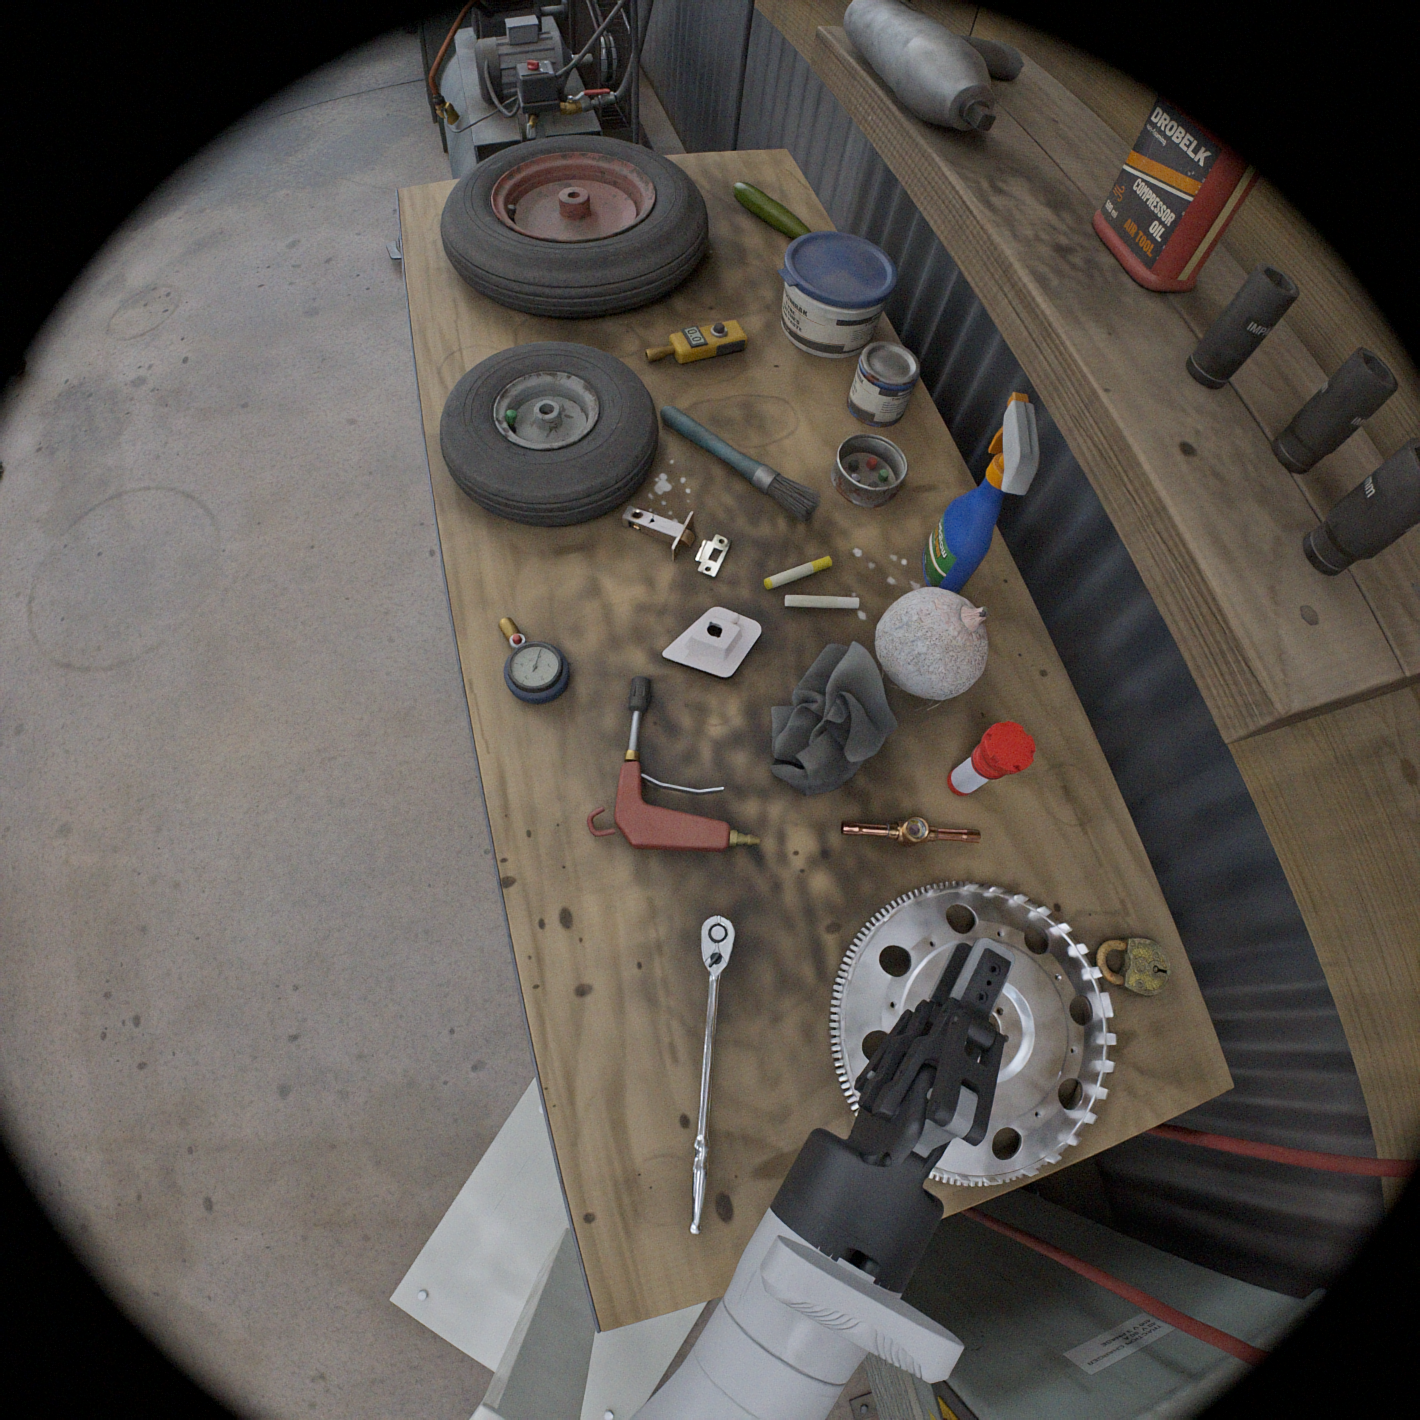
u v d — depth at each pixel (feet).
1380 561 1.207
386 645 5.564
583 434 2.537
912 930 2.195
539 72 4.156
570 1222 1.925
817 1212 1.004
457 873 5.036
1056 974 2.182
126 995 4.524
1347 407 1.081
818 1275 0.845
